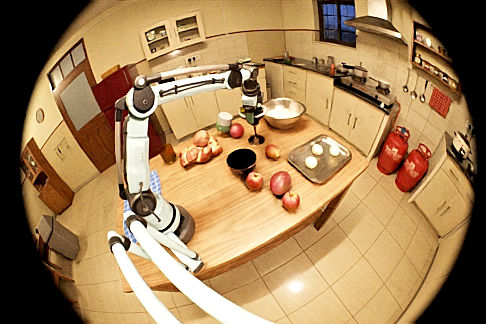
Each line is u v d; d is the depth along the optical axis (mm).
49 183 1081
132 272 94
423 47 409
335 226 1175
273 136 780
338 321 578
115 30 971
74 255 902
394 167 1251
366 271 808
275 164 648
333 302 719
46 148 999
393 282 615
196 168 693
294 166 627
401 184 1163
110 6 562
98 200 1711
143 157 289
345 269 886
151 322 638
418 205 928
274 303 820
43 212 958
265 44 2334
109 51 1148
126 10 831
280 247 1144
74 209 1595
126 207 573
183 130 2240
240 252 421
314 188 541
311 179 542
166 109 1897
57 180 1371
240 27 1933
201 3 1363
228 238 457
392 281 628
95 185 1987
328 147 676
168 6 1169
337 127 1871
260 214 503
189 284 84
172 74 235
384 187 1304
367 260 872
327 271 920
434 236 643
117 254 108
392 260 767
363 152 1662
